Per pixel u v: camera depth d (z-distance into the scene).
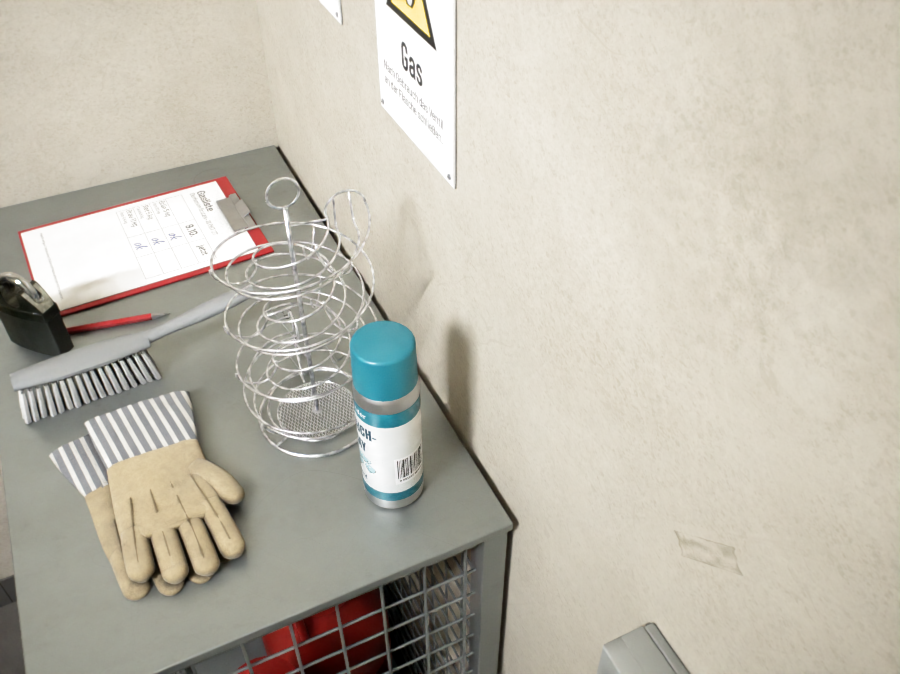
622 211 0.542
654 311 0.543
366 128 0.985
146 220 1.286
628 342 0.584
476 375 0.892
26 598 0.829
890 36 0.330
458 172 0.771
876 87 0.343
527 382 0.771
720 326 0.484
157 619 0.813
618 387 0.617
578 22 0.523
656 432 0.586
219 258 1.218
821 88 0.368
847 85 0.355
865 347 0.390
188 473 0.910
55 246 1.238
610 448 0.658
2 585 1.834
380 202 1.022
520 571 0.956
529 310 0.719
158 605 0.824
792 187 0.401
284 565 0.857
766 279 0.437
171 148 1.393
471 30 0.661
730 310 0.472
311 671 1.457
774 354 0.449
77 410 1.010
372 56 0.890
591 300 0.614
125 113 1.324
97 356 0.993
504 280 0.749
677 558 0.613
